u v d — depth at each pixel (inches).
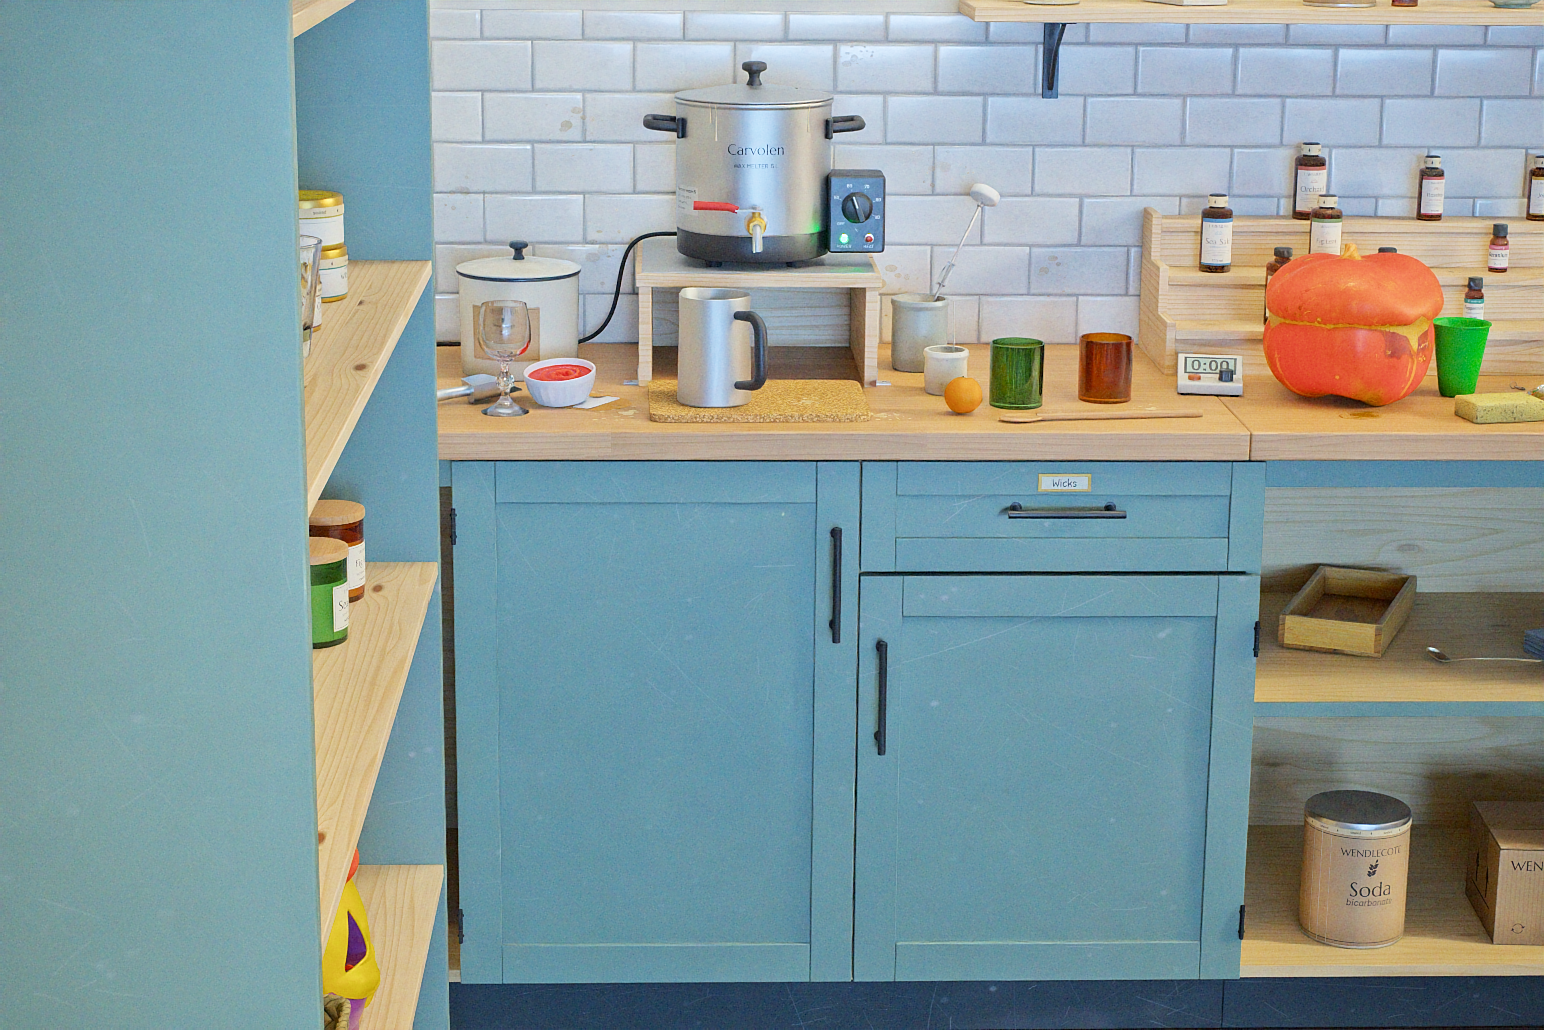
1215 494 150.24
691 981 155.82
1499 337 163.63
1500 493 175.01
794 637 151.56
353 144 120.13
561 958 155.22
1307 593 169.01
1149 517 150.68
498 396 155.86
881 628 151.33
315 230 109.68
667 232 167.75
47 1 74.62
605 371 163.07
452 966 156.53
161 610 78.72
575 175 169.00
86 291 76.50
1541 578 176.43
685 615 151.05
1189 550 150.92
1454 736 178.73
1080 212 170.72
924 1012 159.77
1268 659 161.92
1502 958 159.01
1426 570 176.03
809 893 155.11
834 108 168.62
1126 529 150.79
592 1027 159.26
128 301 76.61
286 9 74.92
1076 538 150.58
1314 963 158.07
